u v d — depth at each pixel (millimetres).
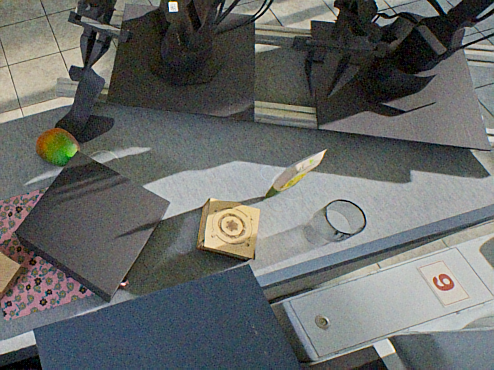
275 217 972
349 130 1009
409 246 1047
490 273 688
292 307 683
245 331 676
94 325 696
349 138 1051
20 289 937
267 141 1063
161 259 946
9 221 1012
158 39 1168
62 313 908
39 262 962
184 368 658
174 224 981
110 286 835
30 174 1067
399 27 1072
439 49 927
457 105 1019
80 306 912
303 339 669
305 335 662
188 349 670
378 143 1039
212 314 691
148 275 932
